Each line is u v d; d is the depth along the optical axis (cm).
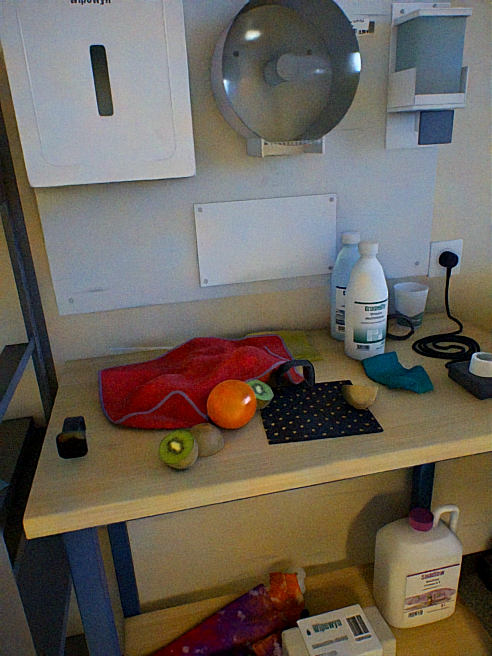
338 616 111.7
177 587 134.9
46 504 63.4
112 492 64.9
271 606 125.2
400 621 117.3
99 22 75.1
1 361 94.5
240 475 66.9
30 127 77.8
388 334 107.9
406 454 70.6
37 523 61.4
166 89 80.1
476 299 124.2
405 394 85.0
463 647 113.5
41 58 75.0
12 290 99.4
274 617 120.4
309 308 115.0
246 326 113.1
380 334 96.1
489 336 106.3
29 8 72.6
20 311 101.1
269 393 81.9
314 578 133.0
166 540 128.8
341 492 136.1
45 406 108.8
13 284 99.1
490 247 120.0
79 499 64.0
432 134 95.1
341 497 136.7
